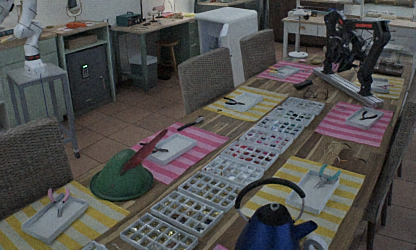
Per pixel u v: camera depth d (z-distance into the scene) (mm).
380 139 1548
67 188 1202
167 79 4719
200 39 4461
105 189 1231
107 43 3843
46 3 3625
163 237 1019
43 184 1249
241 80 4318
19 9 3208
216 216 1110
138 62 4349
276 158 1452
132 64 4423
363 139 1564
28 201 1197
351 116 1768
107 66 3940
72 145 3063
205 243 1008
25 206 1148
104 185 1236
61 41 3337
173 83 4596
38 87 3218
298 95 2120
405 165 2562
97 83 3815
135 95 4221
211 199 1187
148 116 3653
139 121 3542
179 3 5469
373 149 1476
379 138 1558
